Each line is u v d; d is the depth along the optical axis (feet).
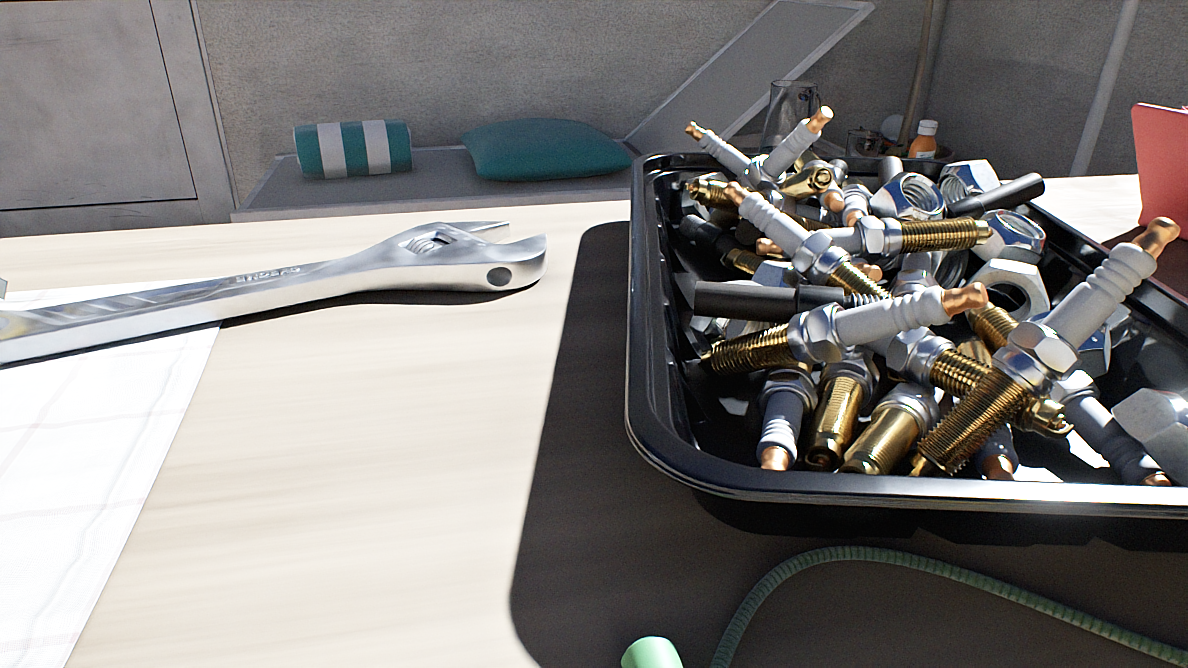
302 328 0.783
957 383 0.561
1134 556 0.484
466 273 0.850
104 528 0.500
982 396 0.508
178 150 7.397
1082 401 0.574
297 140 6.064
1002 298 0.857
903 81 8.457
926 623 0.436
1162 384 0.615
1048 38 6.792
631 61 7.720
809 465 0.537
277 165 6.923
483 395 0.665
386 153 6.319
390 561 0.480
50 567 0.466
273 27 6.876
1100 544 0.495
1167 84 5.681
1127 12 4.867
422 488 0.547
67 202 7.405
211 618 0.436
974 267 0.942
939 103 8.414
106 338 0.734
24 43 6.668
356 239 1.033
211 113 7.260
